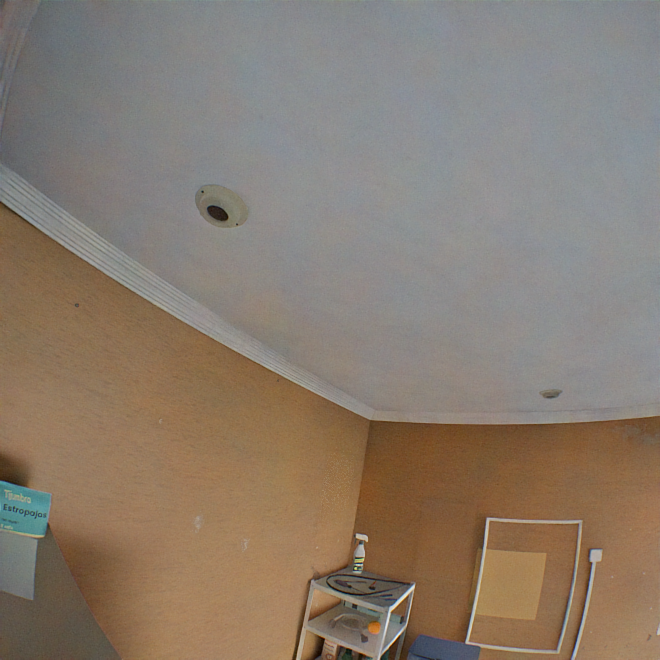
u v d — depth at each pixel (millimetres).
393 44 241
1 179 410
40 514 347
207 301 905
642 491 1007
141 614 588
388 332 888
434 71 260
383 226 507
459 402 1515
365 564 1602
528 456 1462
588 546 1043
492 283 588
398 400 1666
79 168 435
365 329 897
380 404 1839
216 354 1044
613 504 1074
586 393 1110
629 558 874
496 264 533
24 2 114
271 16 223
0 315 454
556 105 249
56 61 228
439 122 317
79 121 337
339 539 1609
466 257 536
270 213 521
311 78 292
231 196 487
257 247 619
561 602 957
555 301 591
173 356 892
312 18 224
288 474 1304
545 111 261
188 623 709
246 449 1113
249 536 1047
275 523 1184
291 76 291
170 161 426
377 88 293
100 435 653
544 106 256
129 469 707
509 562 1226
